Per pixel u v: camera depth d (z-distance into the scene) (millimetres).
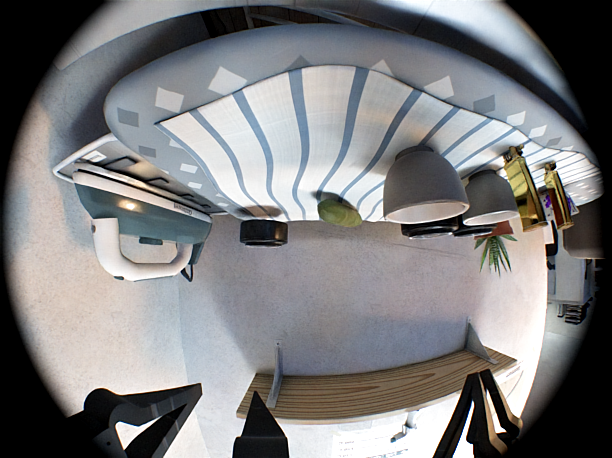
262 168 175
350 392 332
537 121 59
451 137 109
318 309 452
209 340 444
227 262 483
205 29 431
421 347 415
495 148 106
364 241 479
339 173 188
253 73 72
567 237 263
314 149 145
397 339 426
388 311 442
